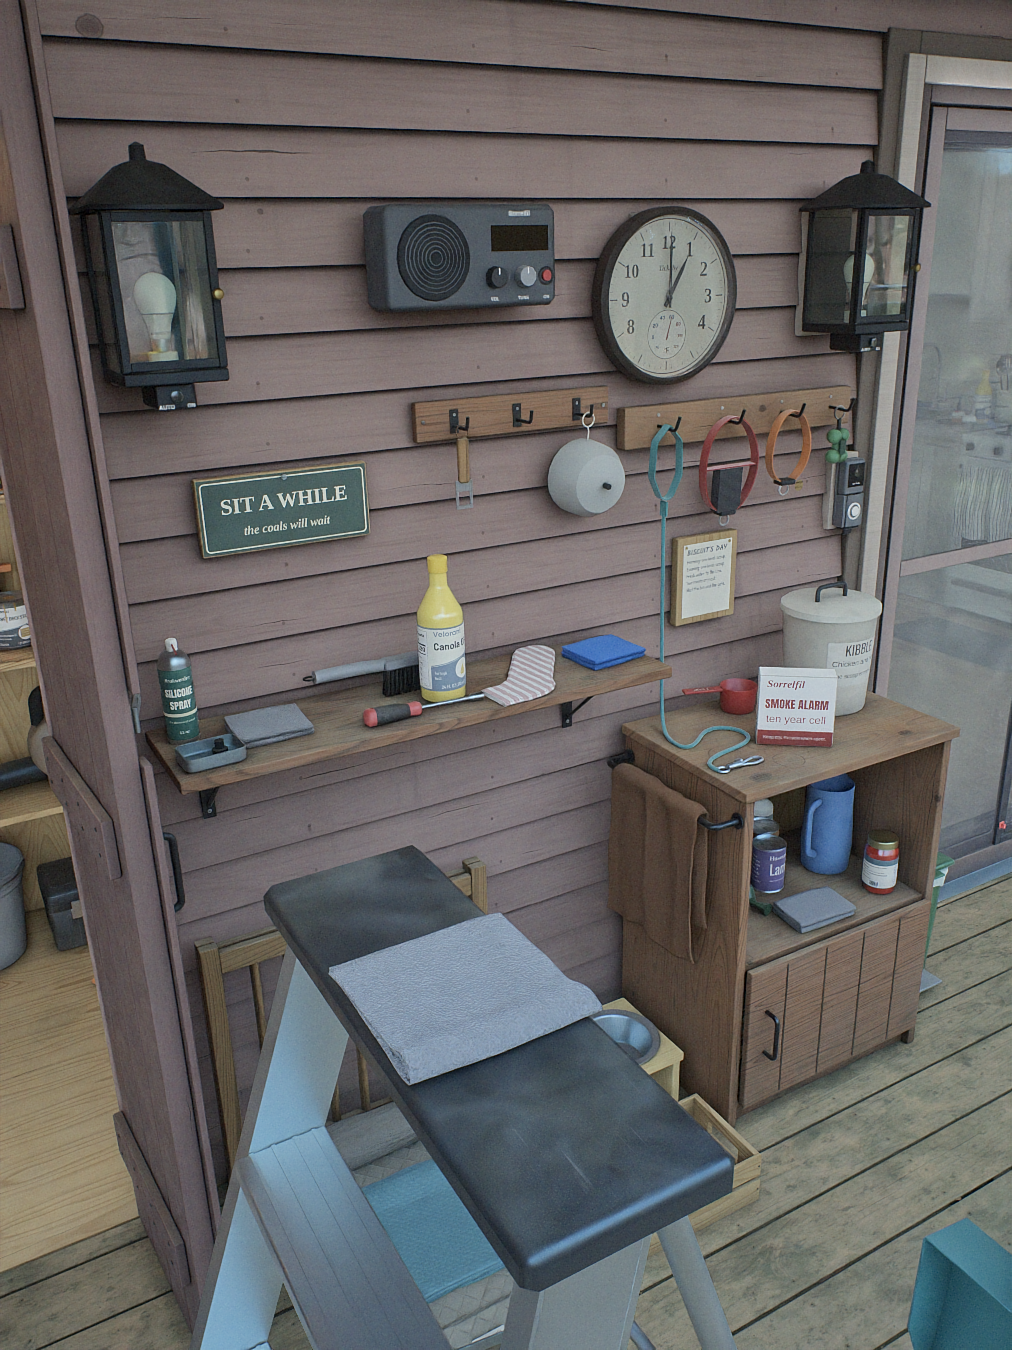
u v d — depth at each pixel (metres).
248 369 1.800
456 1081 0.697
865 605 2.329
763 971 2.211
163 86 1.619
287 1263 0.870
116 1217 2.170
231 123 1.677
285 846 2.105
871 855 2.428
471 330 1.979
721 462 2.352
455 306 1.828
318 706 1.971
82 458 1.303
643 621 2.373
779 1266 2.027
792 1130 2.341
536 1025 0.730
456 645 1.933
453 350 1.968
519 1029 0.726
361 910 0.885
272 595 1.940
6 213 1.240
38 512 1.462
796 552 2.534
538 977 0.783
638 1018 2.443
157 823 1.471
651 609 2.361
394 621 2.076
